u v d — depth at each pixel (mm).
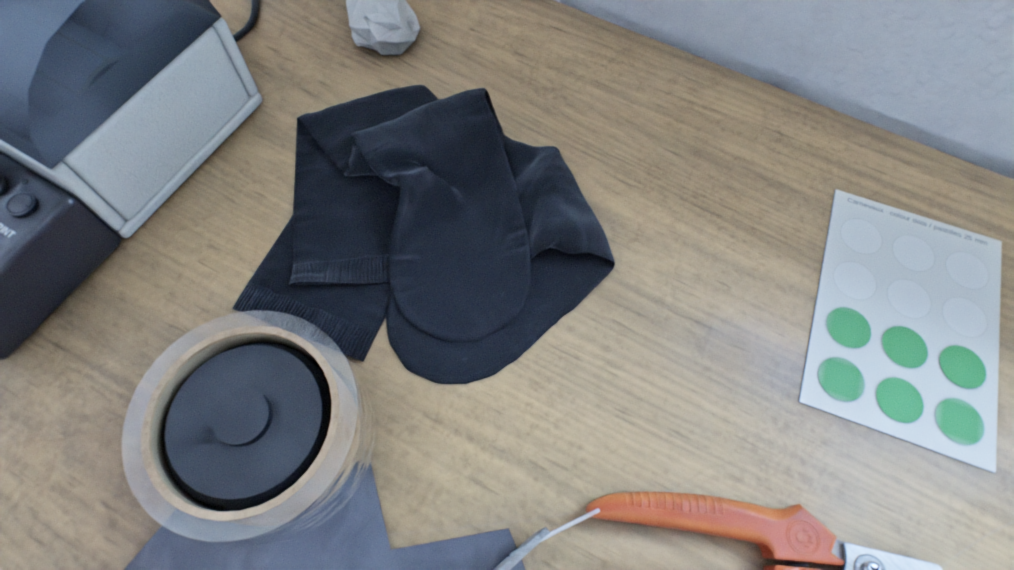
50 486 292
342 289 337
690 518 279
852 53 384
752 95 408
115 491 291
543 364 324
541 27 431
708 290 345
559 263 347
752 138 393
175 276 341
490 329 327
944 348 332
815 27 382
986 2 325
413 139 356
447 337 325
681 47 442
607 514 280
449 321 328
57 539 282
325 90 402
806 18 380
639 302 341
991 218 370
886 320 338
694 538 288
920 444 309
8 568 276
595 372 323
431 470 299
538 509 292
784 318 339
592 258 348
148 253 347
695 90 409
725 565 284
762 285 347
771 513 283
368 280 337
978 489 301
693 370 324
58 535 283
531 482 298
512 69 413
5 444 300
